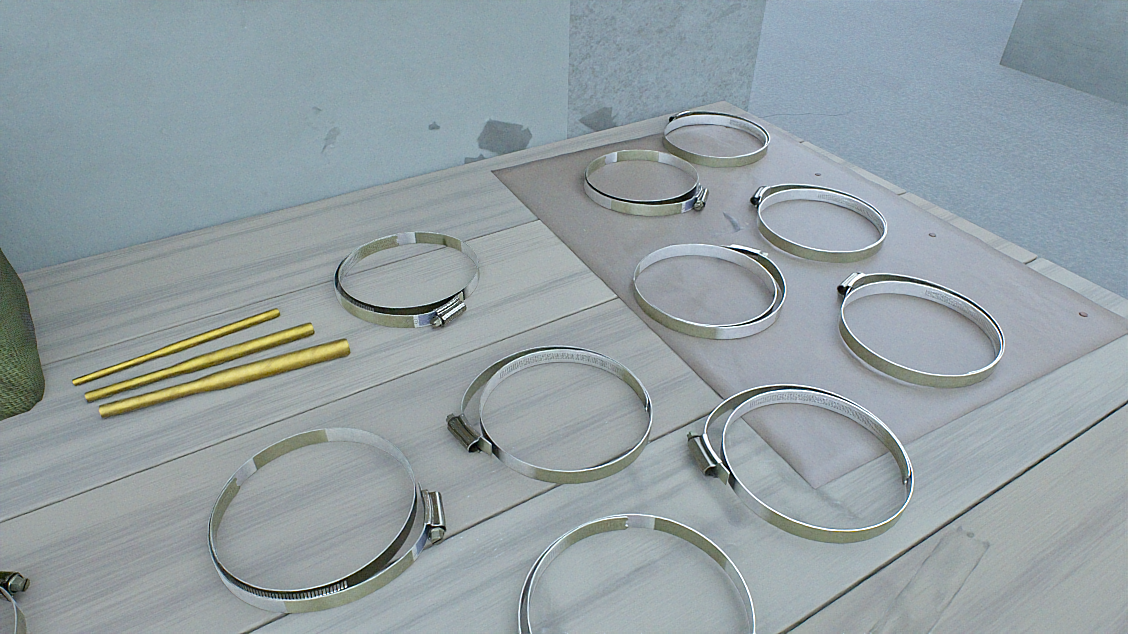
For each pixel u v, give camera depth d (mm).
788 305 632
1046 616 411
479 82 810
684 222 742
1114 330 613
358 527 451
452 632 398
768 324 606
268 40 676
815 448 505
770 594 419
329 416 524
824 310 629
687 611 410
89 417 520
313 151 752
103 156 655
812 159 858
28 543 438
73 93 618
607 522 444
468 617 405
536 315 620
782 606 413
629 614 408
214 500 465
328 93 730
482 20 774
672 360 577
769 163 848
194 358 555
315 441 500
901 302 640
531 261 684
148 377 542
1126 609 415
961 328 613
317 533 447
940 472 491
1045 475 491
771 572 430
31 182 636
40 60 595
